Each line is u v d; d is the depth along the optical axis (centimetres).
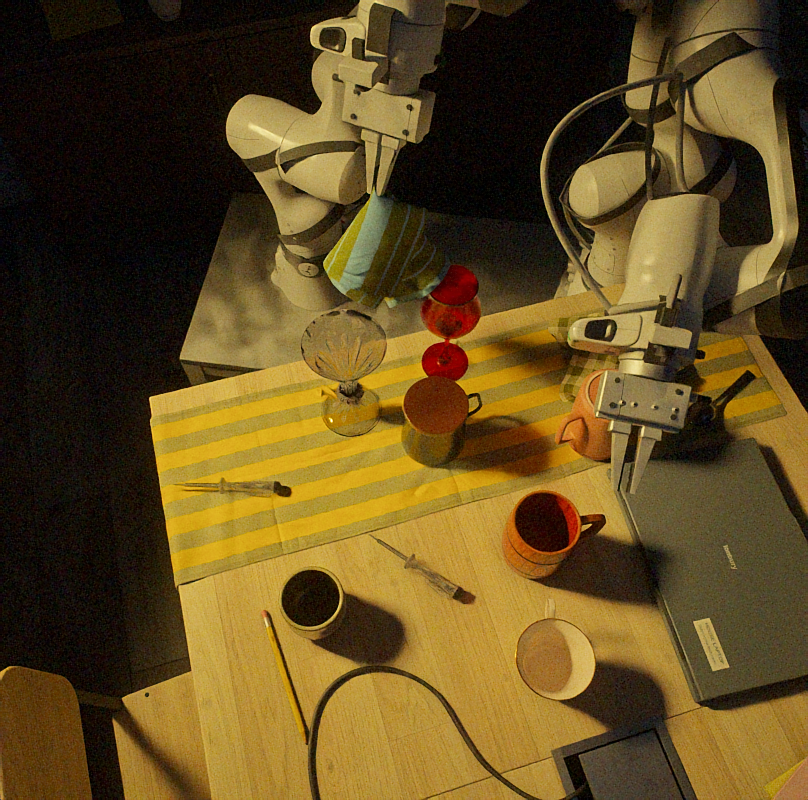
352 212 155.6
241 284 146.6
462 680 94.1
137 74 161.4
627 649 96.0
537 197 232.3
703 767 89.5
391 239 90.7
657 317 74.3
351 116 80.7
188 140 179.5
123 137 173.8
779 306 73.6
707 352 117.3
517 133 208.3
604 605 98.6
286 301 144.7
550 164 232.7
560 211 229.6
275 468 107.6
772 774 89.2
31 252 221.1
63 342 206.2
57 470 188.0
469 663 95.1
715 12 75.8
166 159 182.4
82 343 206.0
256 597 98.9
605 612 98.2
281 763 89.5
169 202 194.1
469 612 98.1
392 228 89.4
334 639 96.4
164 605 172.1
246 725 91.5
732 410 112.5
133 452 190.4
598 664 95.1
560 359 116.7
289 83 174.0
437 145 203.7
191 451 108.9
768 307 74.6
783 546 100.2
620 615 98.0
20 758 87.1
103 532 180.3
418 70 75.2
